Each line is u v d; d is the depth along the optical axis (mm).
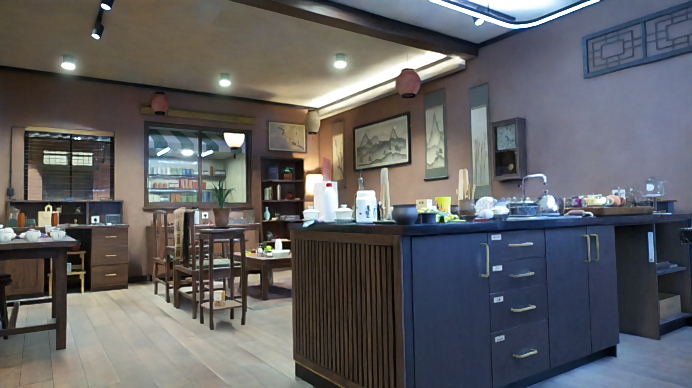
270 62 5566
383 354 1878
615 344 2670
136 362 2791
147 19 4285
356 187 7035
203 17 4266
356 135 7035
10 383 2475
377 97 6491
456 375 1917
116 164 6162
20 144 5575
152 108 6098
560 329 2362
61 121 5829
